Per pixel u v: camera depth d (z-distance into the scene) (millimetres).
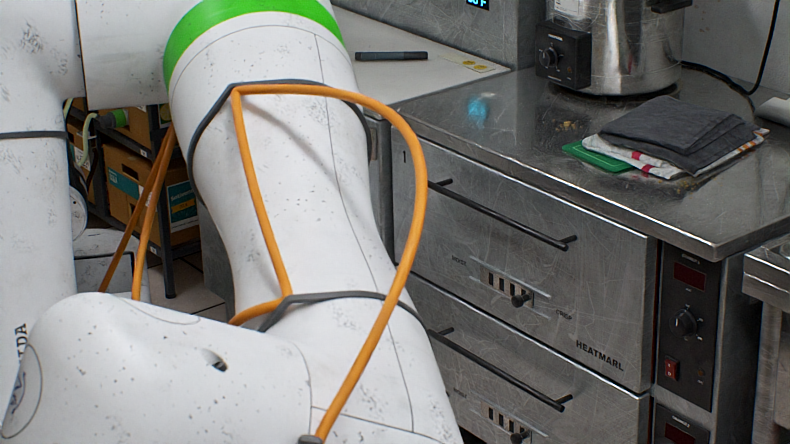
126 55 1018
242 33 955
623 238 2262
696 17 2818
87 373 660
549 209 2381
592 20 2597
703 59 2833
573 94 2694
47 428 662
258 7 975
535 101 2666
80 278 3334
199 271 4092
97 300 685
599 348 2376
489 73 2810
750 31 2725
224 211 894
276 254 800
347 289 793
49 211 1025
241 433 681
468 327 2645
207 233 3313
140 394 661
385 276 820
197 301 3929
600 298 2341
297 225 841
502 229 2492
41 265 1018
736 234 2146
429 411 746
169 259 3905
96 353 663
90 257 3483
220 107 920
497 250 2518
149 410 661
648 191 2292
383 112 817
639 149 2386
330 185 874
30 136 1014
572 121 2571
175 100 972
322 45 966
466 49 2935
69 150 3091
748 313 2219
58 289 1028
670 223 2184
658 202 2253
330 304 784
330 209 855
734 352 2229
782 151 2424
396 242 2754
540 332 2485
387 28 3082
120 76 1028
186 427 668
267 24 961
